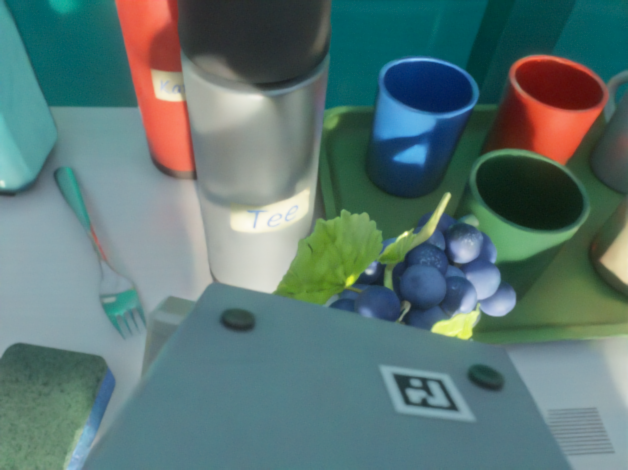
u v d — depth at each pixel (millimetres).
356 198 474
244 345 88
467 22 687
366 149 515
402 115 409
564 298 422
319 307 109
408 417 79
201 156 301
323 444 69
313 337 96
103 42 676
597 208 486
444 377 92
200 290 408
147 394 71
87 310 391
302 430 71
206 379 77
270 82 255
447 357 100
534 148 447
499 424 82
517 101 432
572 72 462
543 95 487
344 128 525
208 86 255
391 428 75
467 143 531
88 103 760
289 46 238
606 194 498
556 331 380
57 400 316
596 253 437
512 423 83
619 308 419
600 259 431
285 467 64
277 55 239
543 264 366
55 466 294
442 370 95
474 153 522
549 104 490
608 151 489
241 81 246
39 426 306
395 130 423
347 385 83
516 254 353
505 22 579
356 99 755
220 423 69
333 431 72
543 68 468
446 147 433
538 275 383
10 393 317
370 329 104
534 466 74
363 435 72
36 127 440
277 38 233
